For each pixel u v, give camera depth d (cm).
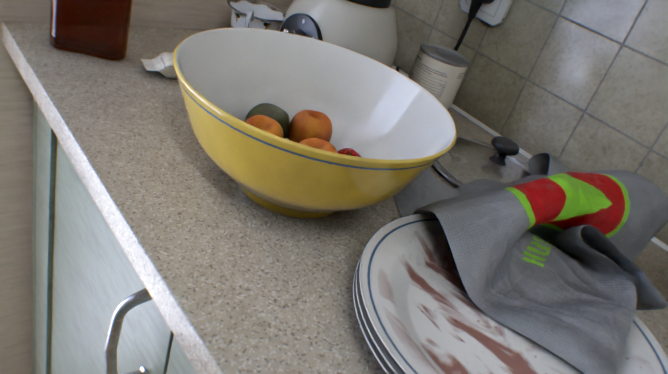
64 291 83.3
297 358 38.2
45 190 80.5
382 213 57.5
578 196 50.1
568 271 50.7
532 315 44.3
